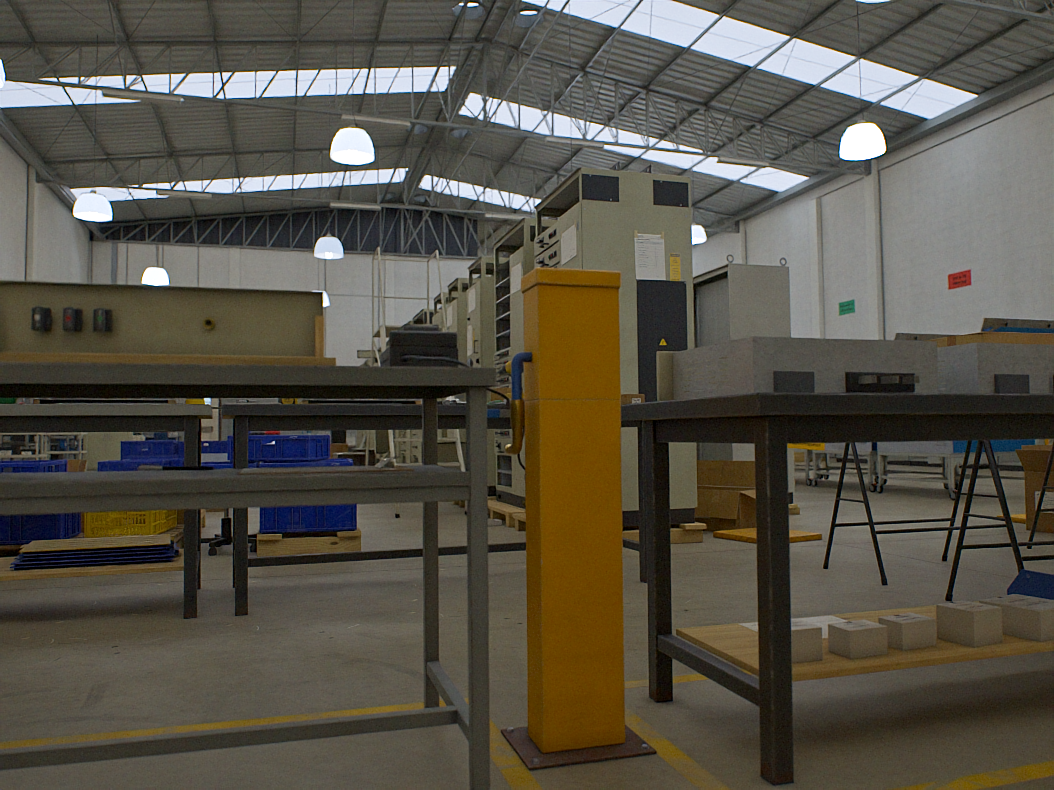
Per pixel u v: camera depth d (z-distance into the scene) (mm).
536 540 1876
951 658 1884
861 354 1878
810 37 14490
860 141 10772
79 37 13632
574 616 1861
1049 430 1919
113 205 23040
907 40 14178
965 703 2138
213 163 20831
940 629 2032
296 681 2408
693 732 1968
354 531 4926
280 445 5285
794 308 21830
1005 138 15349
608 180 5317
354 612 3341
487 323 7901
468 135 20961
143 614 3323
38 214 19293
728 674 1843
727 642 2038
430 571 2084
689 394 2080
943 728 1962
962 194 16355
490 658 2640
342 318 26337
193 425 3284
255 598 3641
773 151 19553
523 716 2095
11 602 3570
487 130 15845
